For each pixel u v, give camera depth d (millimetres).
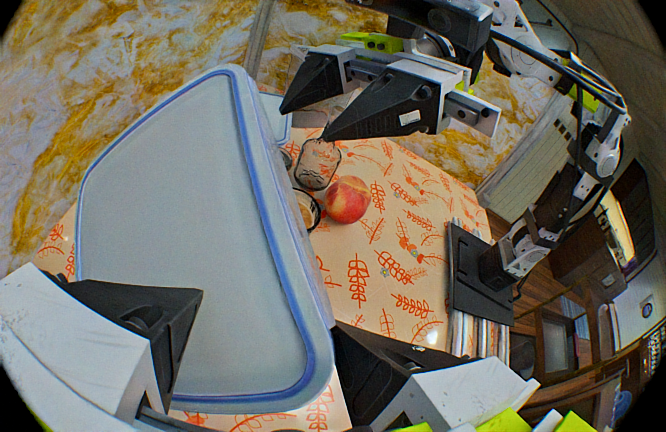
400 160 696
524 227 347
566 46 953
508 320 390
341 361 82
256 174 105
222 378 80
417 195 612
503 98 528
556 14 756
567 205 241
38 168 146
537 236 303
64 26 84
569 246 1902
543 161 1676
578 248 1733
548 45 1211
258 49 621
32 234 147
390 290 400
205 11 357
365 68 174
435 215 586
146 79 329
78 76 166
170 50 344
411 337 349
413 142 734
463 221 620
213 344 86
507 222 2277
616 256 1672
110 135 303
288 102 169
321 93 183
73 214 244
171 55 356
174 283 98
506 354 336
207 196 110
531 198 1986
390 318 363
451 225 527
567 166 248
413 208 570
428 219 565
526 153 569
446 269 478
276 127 466
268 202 100
